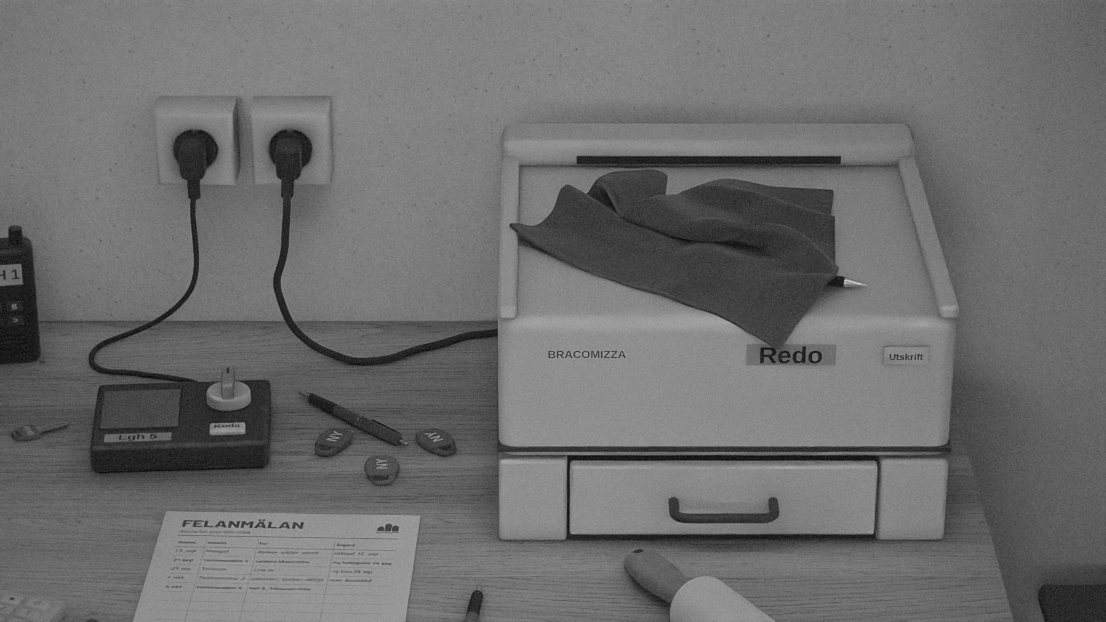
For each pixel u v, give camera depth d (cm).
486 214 273.8
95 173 271.9
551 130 261.3
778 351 233.5
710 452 237.7
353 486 249.4
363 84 268.2
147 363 270.2
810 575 236.3
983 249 275.5
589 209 246.9
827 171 259.4
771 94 268.7
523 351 233.6
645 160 259.4
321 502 246.9
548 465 238.0
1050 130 270.3
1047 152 271.2
